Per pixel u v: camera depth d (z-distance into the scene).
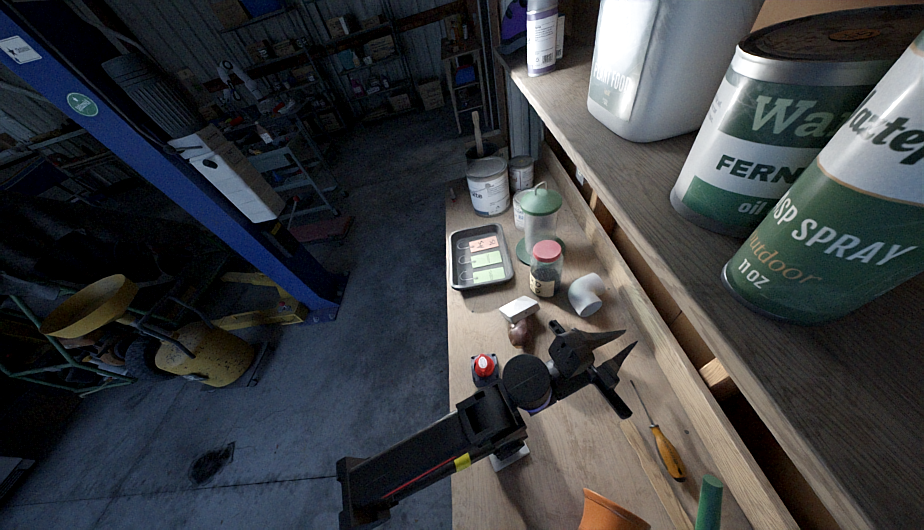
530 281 0.808
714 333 0.185
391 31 4.512
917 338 0.157
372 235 2.743
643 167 0.318
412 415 1.497
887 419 0.138
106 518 1.499
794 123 0.165
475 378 0.658
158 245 2.429
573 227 0.978
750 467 0.421
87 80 0.988
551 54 0.599
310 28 4.569
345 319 2.075
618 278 0.745
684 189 0.248
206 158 1.258
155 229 2.156
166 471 1.599
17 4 0.868
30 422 2.090
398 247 2.518
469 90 4.280
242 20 4.020
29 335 2.449
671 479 0.495
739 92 0.182
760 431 0.513
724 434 0.458
